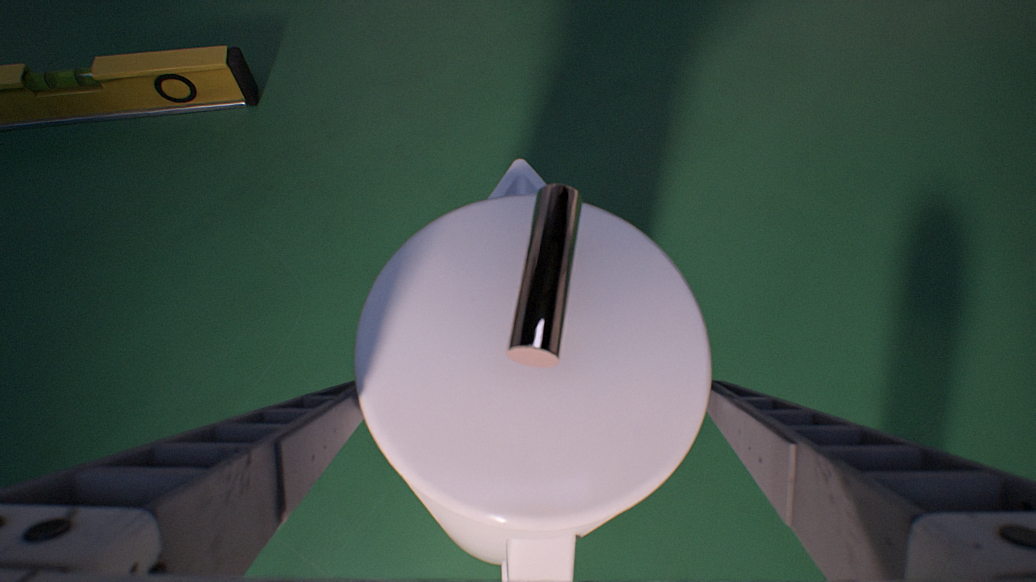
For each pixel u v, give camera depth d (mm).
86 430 306
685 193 405
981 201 419
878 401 342
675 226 391
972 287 383
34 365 321
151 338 333
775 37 489
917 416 339
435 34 465
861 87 467
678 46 475
